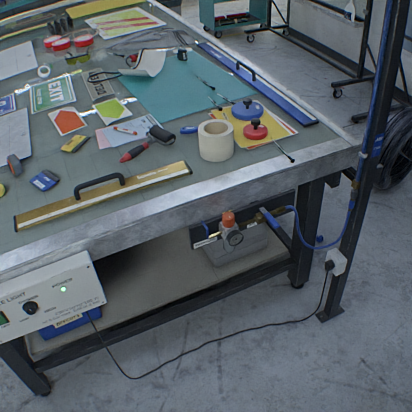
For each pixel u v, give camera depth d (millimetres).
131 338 1943
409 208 2618
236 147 1507
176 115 1649
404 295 2136
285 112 1691
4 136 1574
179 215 1303
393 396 1736
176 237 2087
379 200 2667
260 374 1829
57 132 1599
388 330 1987
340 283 1847
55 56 2227
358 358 1882
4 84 1995
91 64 2092
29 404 1652
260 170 1397
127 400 1715
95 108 1702
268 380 1808
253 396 1752
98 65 2076
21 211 1264
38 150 1511
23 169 1426
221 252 1899
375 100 1225
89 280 1203
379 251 2356
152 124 1599
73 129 1587
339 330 1993
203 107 1694
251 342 1947
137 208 1262
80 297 1227
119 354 1878
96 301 1274
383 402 1718
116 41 2295
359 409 1700
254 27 5000
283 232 2148
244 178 1366
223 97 1742
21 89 1925
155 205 1272
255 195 1419
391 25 1051
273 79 1890
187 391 1762
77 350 1643
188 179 1376
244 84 1847
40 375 1614
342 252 1725
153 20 2572
